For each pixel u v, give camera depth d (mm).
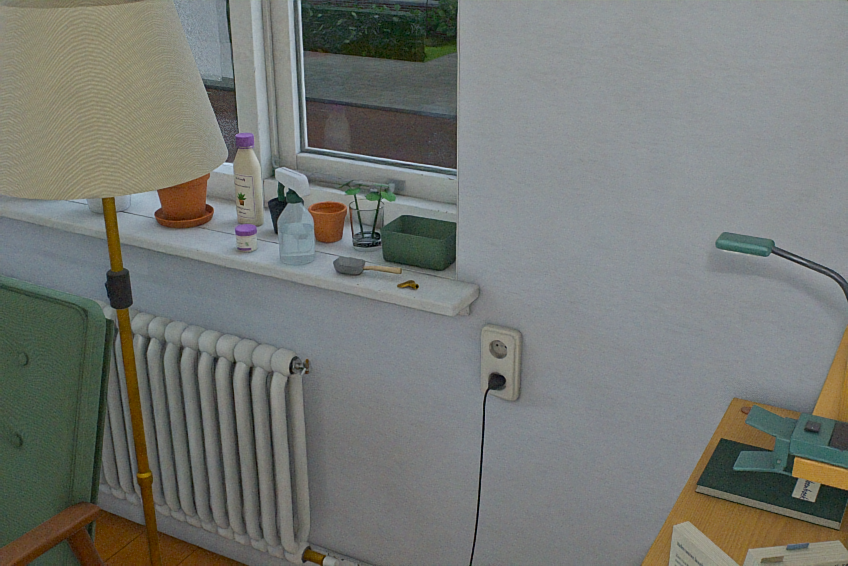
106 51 1480
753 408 947
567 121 1840
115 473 2638
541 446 2113
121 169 1505
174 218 2359
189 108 1583
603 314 1940
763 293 1776
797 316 1761
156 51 1530
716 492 1563
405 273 2099
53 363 1951
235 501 2434
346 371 2297
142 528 2817
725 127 1709
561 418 2066
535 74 1838
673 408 1937
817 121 1635
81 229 2385
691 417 1925
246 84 2389
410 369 2208
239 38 2353
